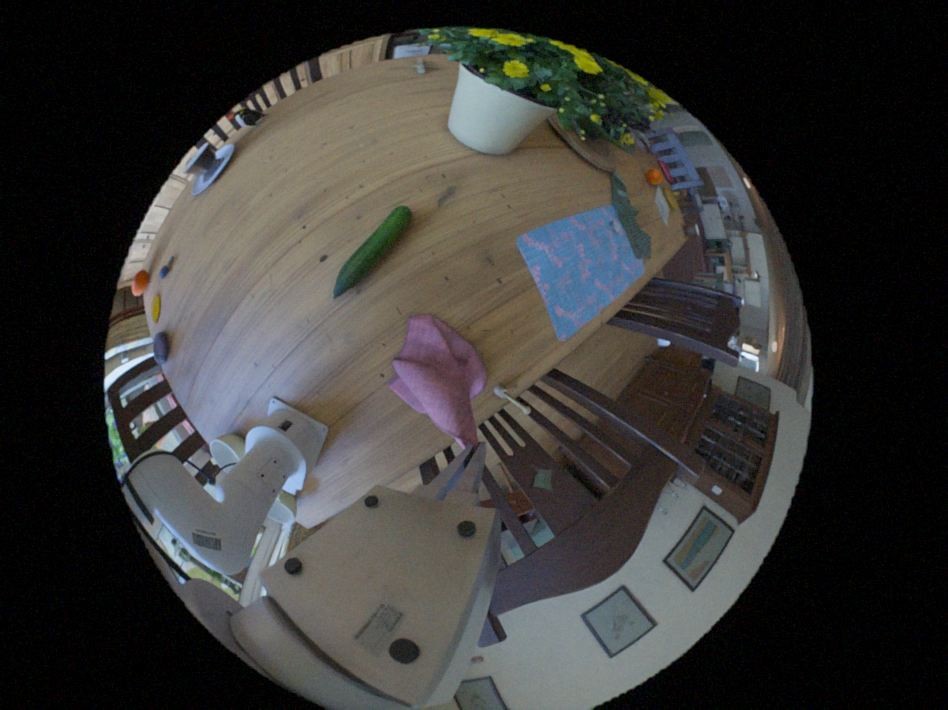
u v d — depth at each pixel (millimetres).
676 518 744
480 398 373
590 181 278
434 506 63
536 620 761
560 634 562
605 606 585
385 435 342
